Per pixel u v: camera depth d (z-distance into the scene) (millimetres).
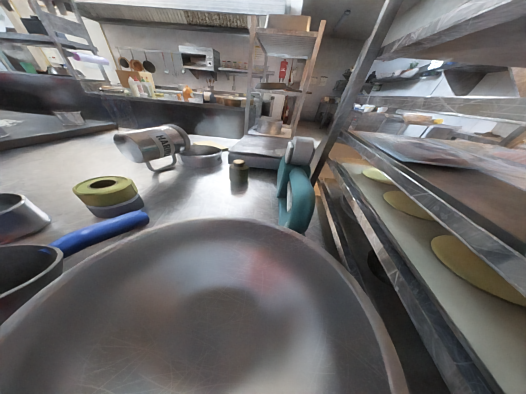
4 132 394
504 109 132
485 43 244
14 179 284
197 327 128
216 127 1690
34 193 256
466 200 197
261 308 142
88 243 151
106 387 91
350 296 105
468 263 225
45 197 250
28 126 482
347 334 100
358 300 100
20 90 1660
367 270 312
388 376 73
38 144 427
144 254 134
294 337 119
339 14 3722
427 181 202
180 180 327
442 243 254
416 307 166
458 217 147
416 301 168
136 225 195
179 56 3241
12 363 74
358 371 85
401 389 70
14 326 77
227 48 3072
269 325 132
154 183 309
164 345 118
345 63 5549
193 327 128
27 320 81
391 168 245
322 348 106
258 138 492
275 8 2035
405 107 244
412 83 2703
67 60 1446
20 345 77
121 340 109
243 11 2084
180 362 111
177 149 330
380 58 369
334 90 6027
